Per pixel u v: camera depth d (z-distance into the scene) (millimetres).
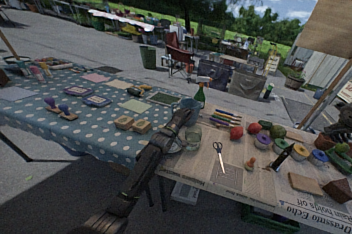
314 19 987
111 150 528
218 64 2895
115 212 370
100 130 587
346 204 544
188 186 1087
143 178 420
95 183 1028
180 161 545
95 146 535
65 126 566
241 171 567
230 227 980
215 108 953
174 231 897
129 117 638
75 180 1016
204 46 8203
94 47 3658
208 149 628
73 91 741
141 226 882
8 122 582
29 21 4428
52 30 4139
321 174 650
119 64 3051
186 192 1047
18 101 623
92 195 962
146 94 911
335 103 4048
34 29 3840
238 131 683
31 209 839
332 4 923
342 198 525
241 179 536
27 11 5652
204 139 676
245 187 512
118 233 351
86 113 652
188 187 1081
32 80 773
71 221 833
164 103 849
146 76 2821
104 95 801
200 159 573
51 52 2806
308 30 1030
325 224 477
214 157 597
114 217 364
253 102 2896
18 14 4893
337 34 1005
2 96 624
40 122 556
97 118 640
